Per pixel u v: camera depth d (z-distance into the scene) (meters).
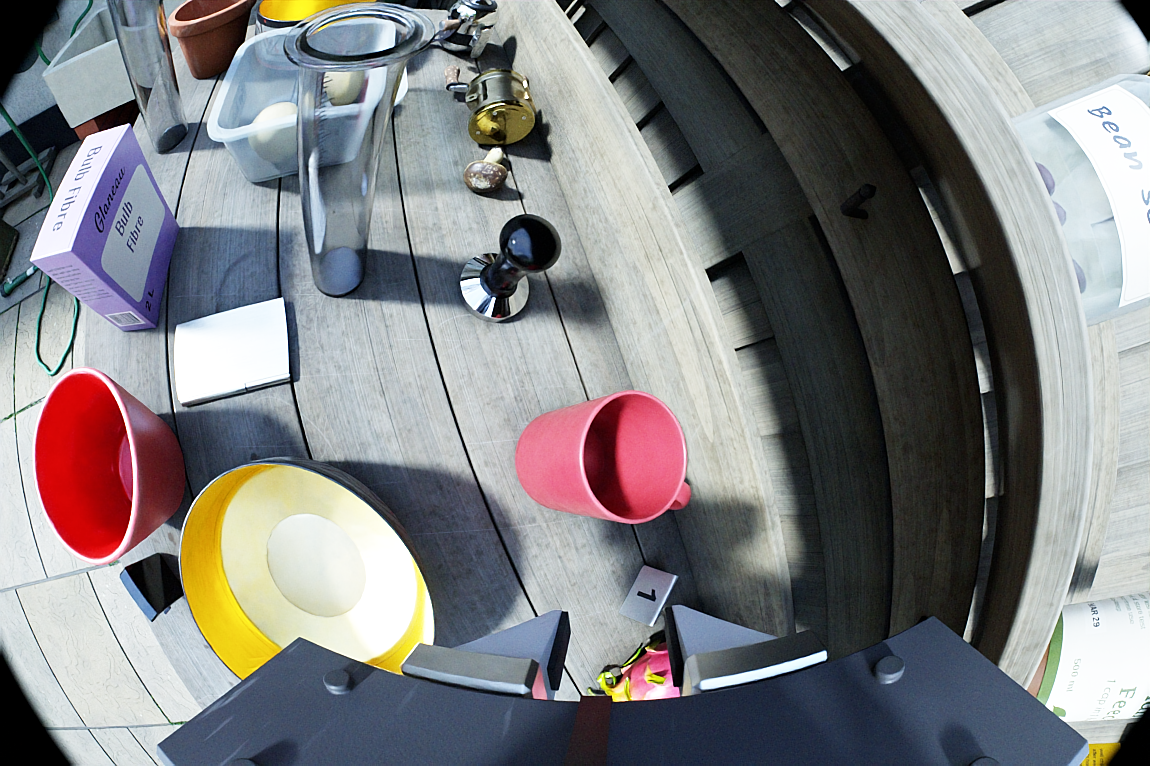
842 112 0.143
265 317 0.197
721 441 0.289
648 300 0.315
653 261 0.299
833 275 0.270
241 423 0.182
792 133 0.175
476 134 0.307
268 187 0.209
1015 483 0.074
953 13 0.065
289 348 0.212
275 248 0.212
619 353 0.361
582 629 0.281
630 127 0.280
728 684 0.050
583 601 0.289
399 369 0.256
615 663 0.287
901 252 0.148
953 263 0.189
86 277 0.055
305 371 0.217
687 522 0.342
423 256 0.280
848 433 0.288
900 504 0.173
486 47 0.362
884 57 0.056
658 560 0.336
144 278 0.116
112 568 0.292
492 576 0.257
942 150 0.065
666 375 0.321
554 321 0.332
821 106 0.152
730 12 0.160
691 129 0.330
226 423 0.174
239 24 0.123
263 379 0.192
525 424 0.299
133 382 0.123
